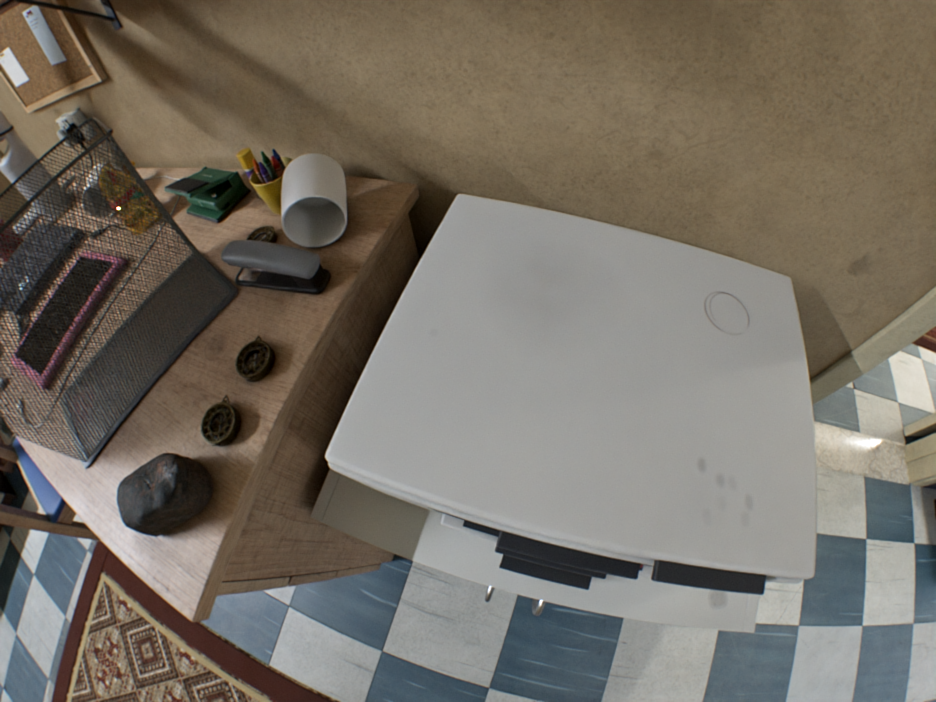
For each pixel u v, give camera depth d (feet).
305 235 1.507
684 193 1.421
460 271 1.191
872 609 2.384
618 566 0.853
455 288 1.156
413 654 2.556
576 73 1.143
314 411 1.422
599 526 0.805
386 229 1.580
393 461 0.887
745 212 1.378
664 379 0.995
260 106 1.562
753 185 1.261
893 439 3.338
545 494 0.847
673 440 0.906
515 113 1.353
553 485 0.858
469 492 0.851
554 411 0.954
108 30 1.137
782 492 0.816
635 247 1.250
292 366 1.237
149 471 0.866
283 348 1.274
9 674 1.523
